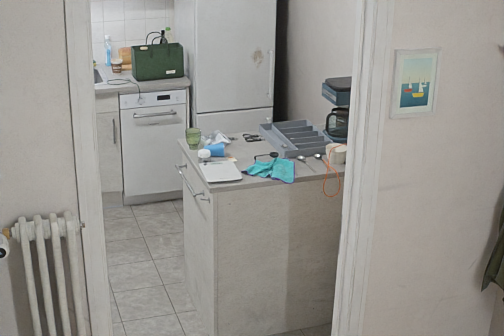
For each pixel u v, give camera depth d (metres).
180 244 4.737
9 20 1.983
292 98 5.095
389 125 2.538
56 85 2.102
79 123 2.155
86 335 2.470
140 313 4.024
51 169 2.198
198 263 3.895
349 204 2.686
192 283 4.100
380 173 2.605
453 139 2.656
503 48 2.572
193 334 3.865
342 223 2.742
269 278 3.728
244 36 4.853
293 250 3.708
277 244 3.661
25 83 2.069
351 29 4.109
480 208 2.836
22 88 2.072
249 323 3.802
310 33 4.664
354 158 2.610
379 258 2.760
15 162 2.151
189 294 4.213
